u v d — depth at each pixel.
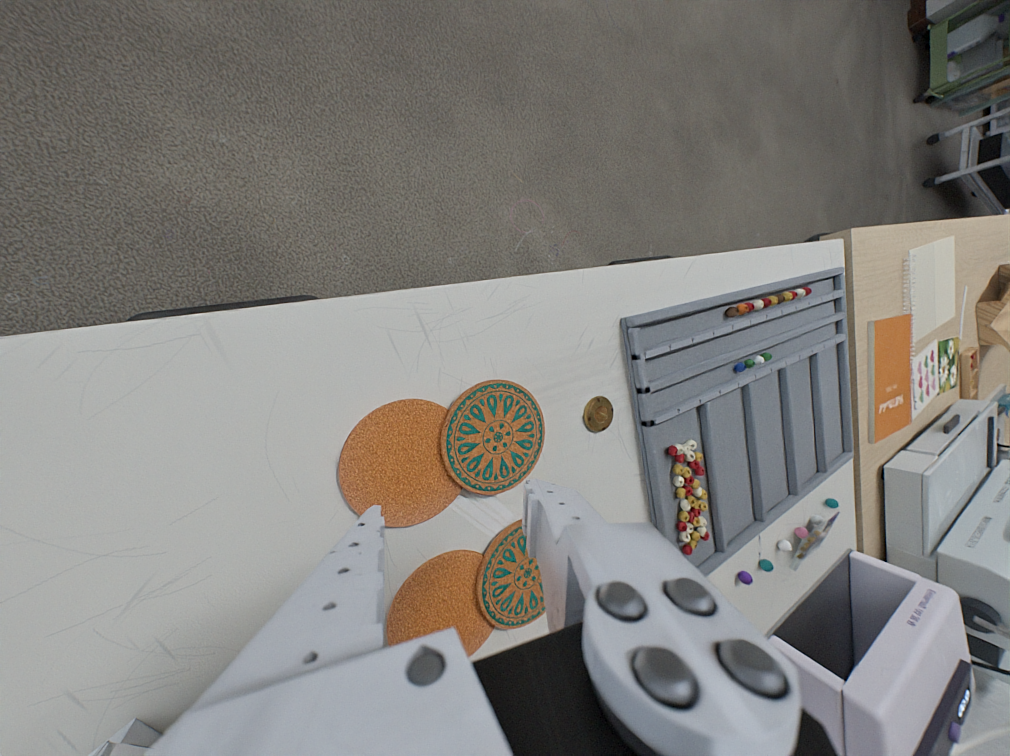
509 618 0.198
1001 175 2.476
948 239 0.552
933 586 0.361
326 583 0.060
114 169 0.640
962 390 0.624
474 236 0.971
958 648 0.342
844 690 0.288
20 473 0.115
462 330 0.184
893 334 0.448
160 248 0.674
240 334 0.141
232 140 0.717
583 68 1.115
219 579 0.141
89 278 0.632
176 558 0.135
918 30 2.339
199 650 0.139
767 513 0.326
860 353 0.421
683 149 1.351
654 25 1.249
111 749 0.103
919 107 2.476
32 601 0.118
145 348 0.128
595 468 0.232
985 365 0.707
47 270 0.608
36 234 0.600
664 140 1.301
